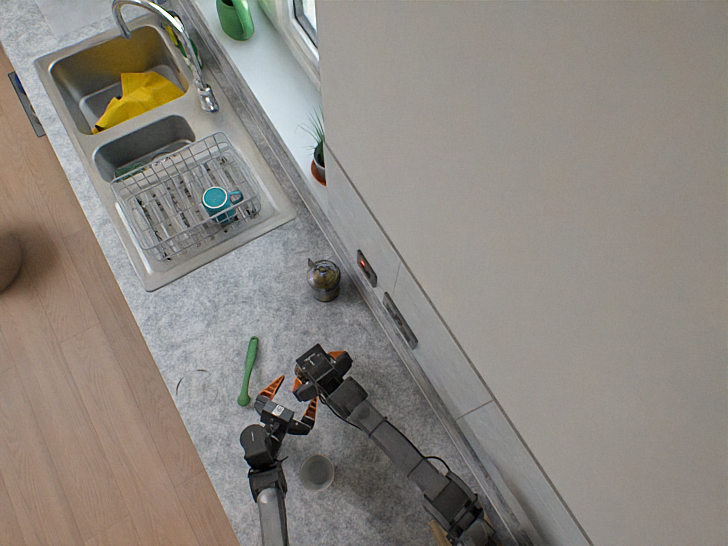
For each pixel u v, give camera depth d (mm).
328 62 920
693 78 339
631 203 439
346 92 913
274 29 1699
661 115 373
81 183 1692
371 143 927
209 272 1600
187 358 1513
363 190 1113
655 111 375
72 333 2455
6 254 2437
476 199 679
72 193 2693
